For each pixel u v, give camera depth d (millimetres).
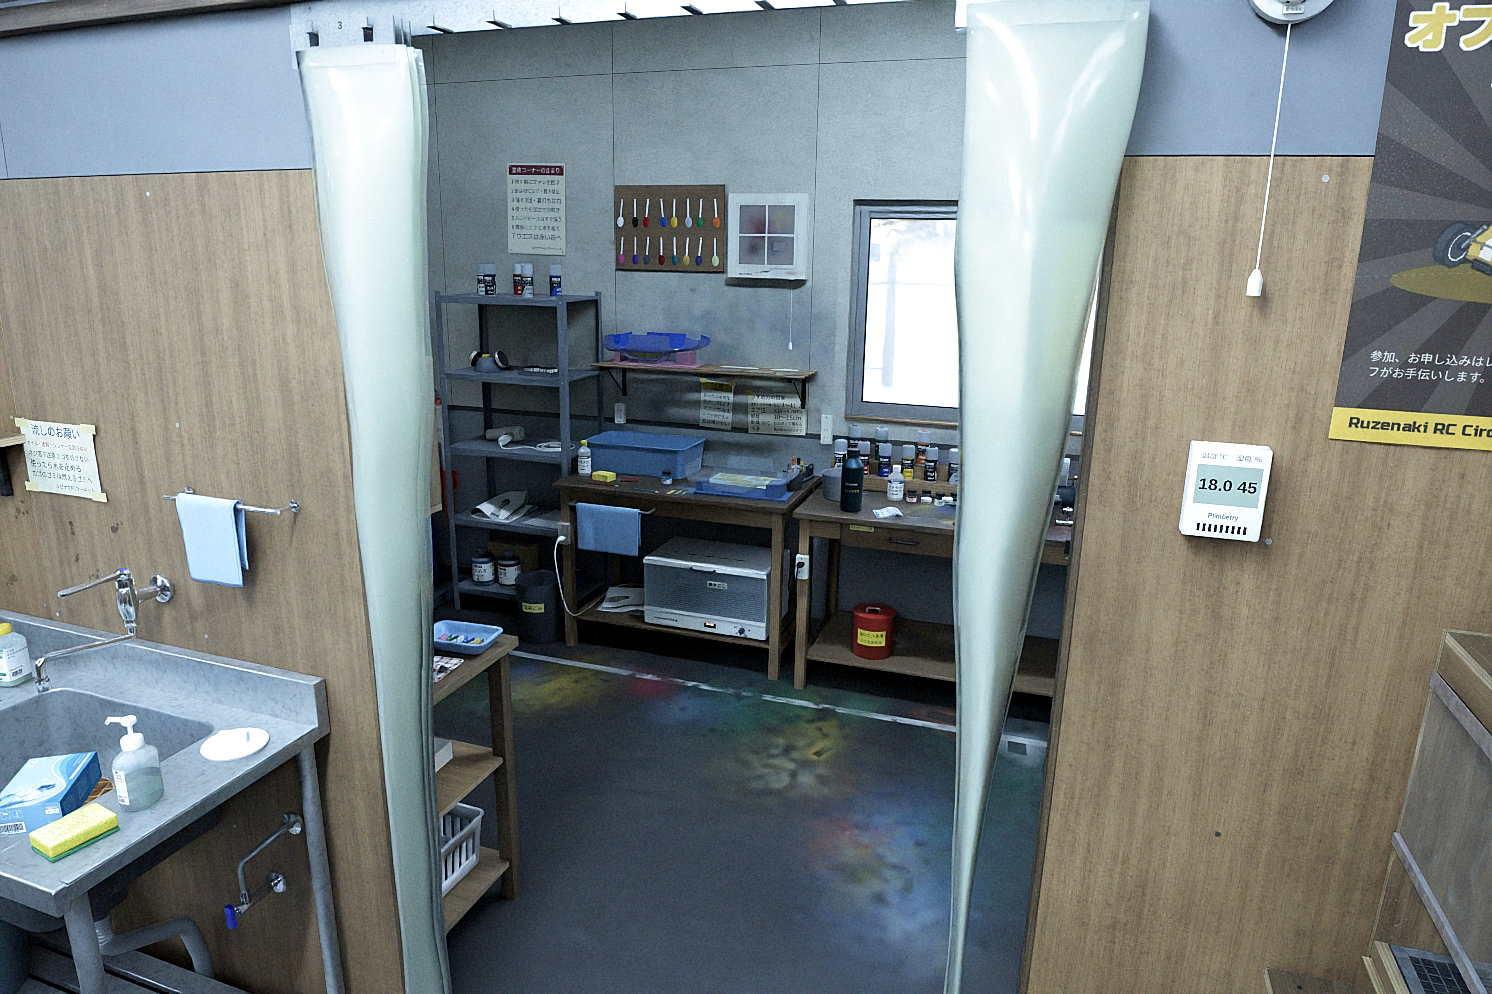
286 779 1857
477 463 4653
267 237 1559
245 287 1600
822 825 2834
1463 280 1029
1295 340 1101
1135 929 1340
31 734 1830
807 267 3879
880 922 2422
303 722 1755
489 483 4640
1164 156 1106
